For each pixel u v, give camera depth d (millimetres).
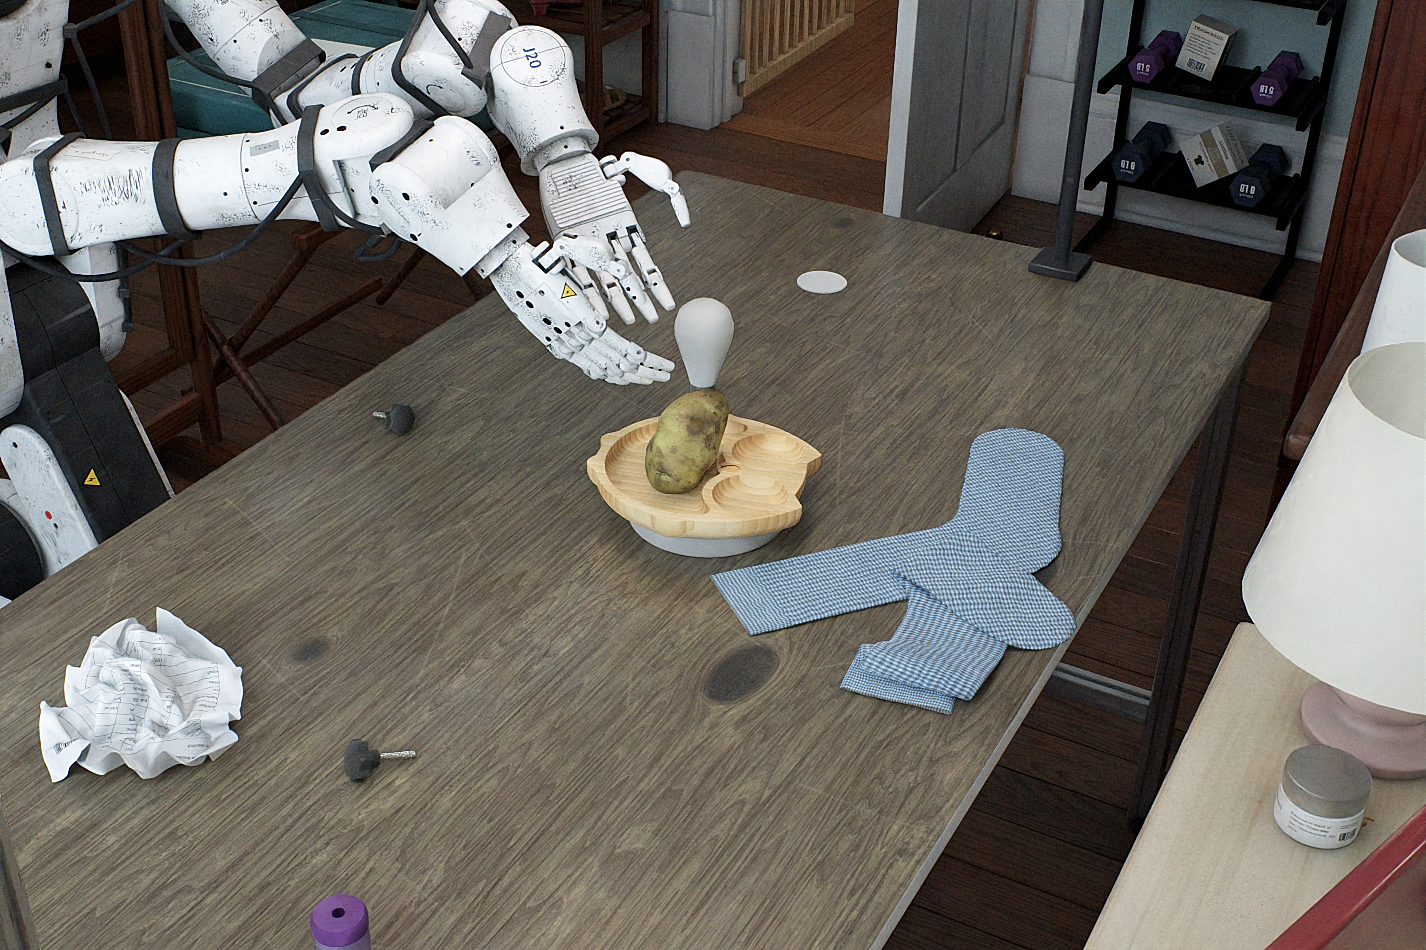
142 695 1288
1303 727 1364
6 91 1681
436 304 3719
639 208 2160
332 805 1217
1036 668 1371
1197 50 3771
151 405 3313
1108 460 1652
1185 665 2218
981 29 3769
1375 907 992
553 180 1578
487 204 1458
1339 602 1215
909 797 1238
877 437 1681
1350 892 986
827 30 5184
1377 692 1209
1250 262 4004
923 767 1266
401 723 1296
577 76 4810
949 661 1351
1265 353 3604
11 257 1827
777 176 4399
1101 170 3902
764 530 1466
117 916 1121
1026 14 4088
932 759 1274
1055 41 4105
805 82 5041
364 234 4031
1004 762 2473
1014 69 4108
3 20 1652
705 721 1306
